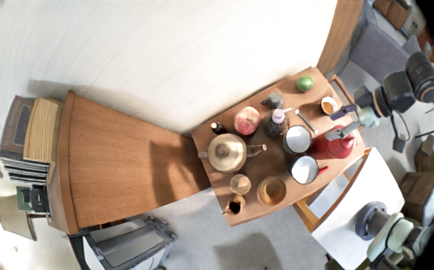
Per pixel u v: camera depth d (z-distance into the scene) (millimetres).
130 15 167
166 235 1159
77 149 195
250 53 374
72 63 177
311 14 252
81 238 786
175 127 633
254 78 508
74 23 116
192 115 595
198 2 193
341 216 295
